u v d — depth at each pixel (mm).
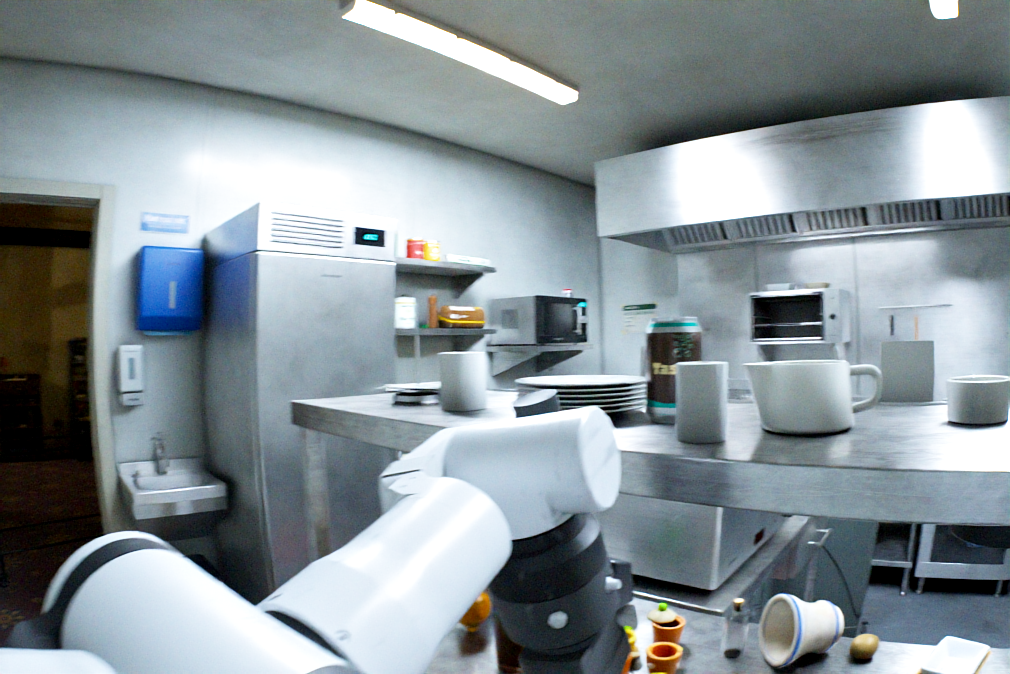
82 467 5186
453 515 274
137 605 137
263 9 1743
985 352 2564
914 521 313
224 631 138
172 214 2192
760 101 2656
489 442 361
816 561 1679
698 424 491
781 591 1949
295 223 1960
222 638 134
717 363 491
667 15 1915
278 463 1872
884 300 3044
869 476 340
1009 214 2348
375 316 2207
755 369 535
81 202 1904
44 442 5438
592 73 2470
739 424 584
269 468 1845
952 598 2125
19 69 1573
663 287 4160
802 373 490
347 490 2075
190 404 2244
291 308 1941
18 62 1563
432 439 385
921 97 2271
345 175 2879
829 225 3167
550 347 3392
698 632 880
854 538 1859
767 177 2641
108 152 1949
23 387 5007
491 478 351
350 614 198
